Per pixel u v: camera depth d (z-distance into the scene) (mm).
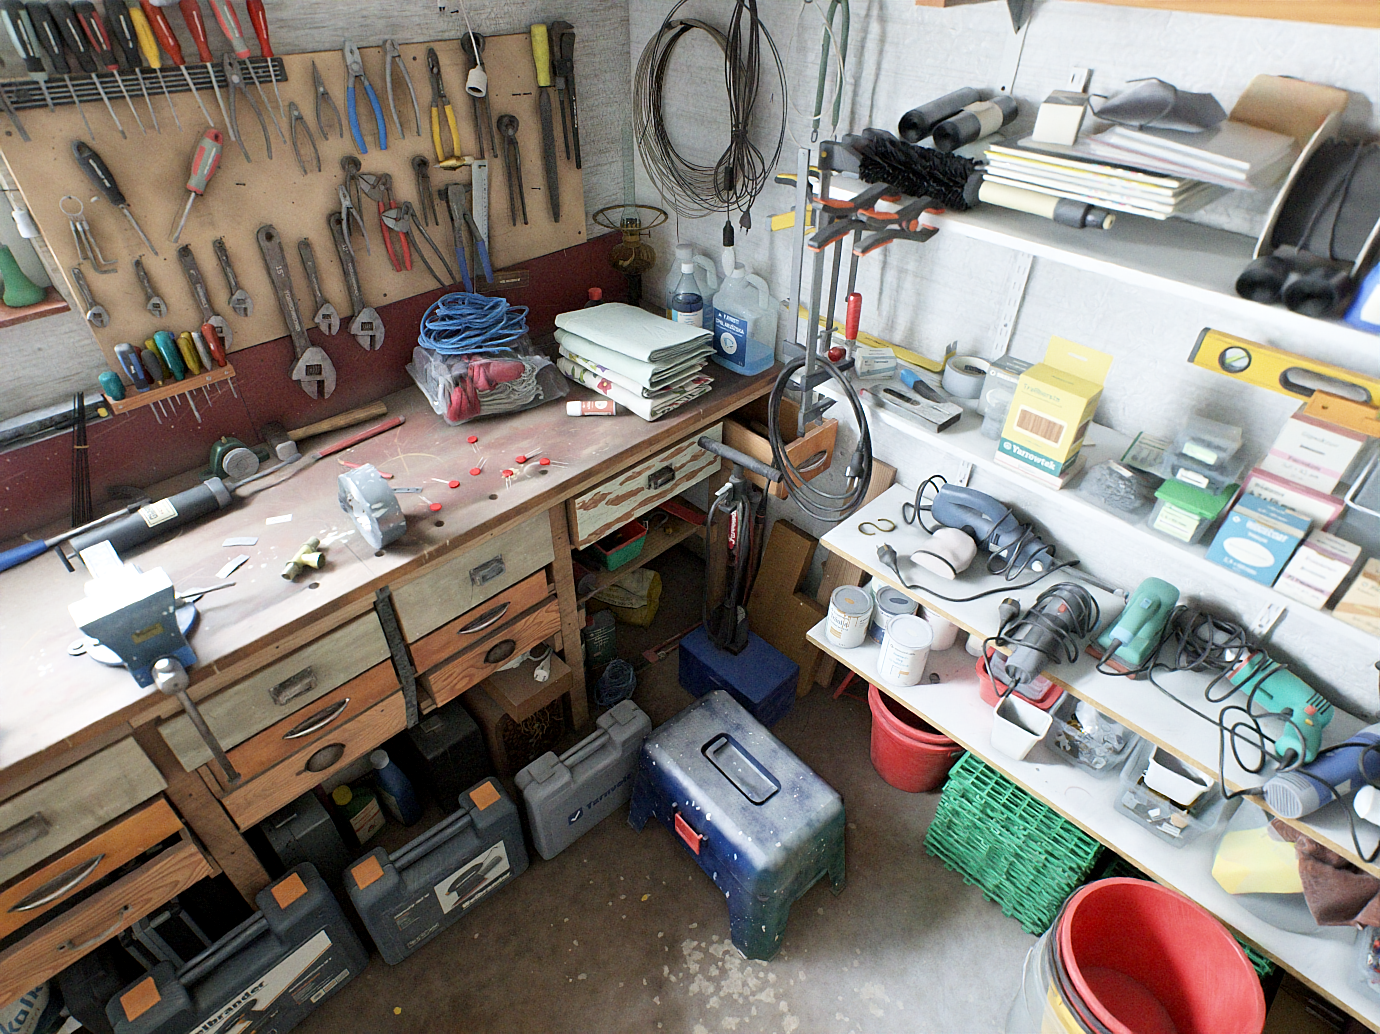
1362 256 963
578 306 2193
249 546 1466
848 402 1574
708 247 2061
